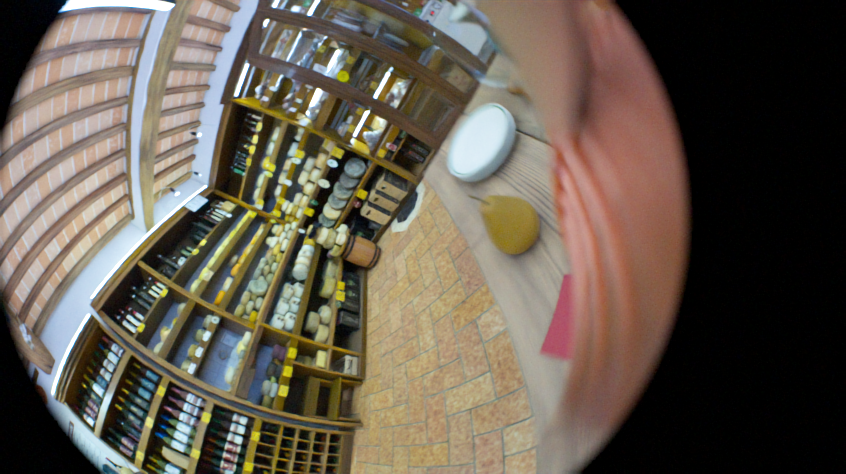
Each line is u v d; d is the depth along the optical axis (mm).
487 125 317
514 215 174
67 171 712
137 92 1111
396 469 623
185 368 1075
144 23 725
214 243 2398
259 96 1987
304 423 1326
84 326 639
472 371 751
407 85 1903
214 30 1686
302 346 1704
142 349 935
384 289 2064
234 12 1728
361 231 2759
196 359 1162
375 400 1252
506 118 254
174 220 1976
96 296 888
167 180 2504
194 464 464
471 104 428
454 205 379
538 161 208
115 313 1084
